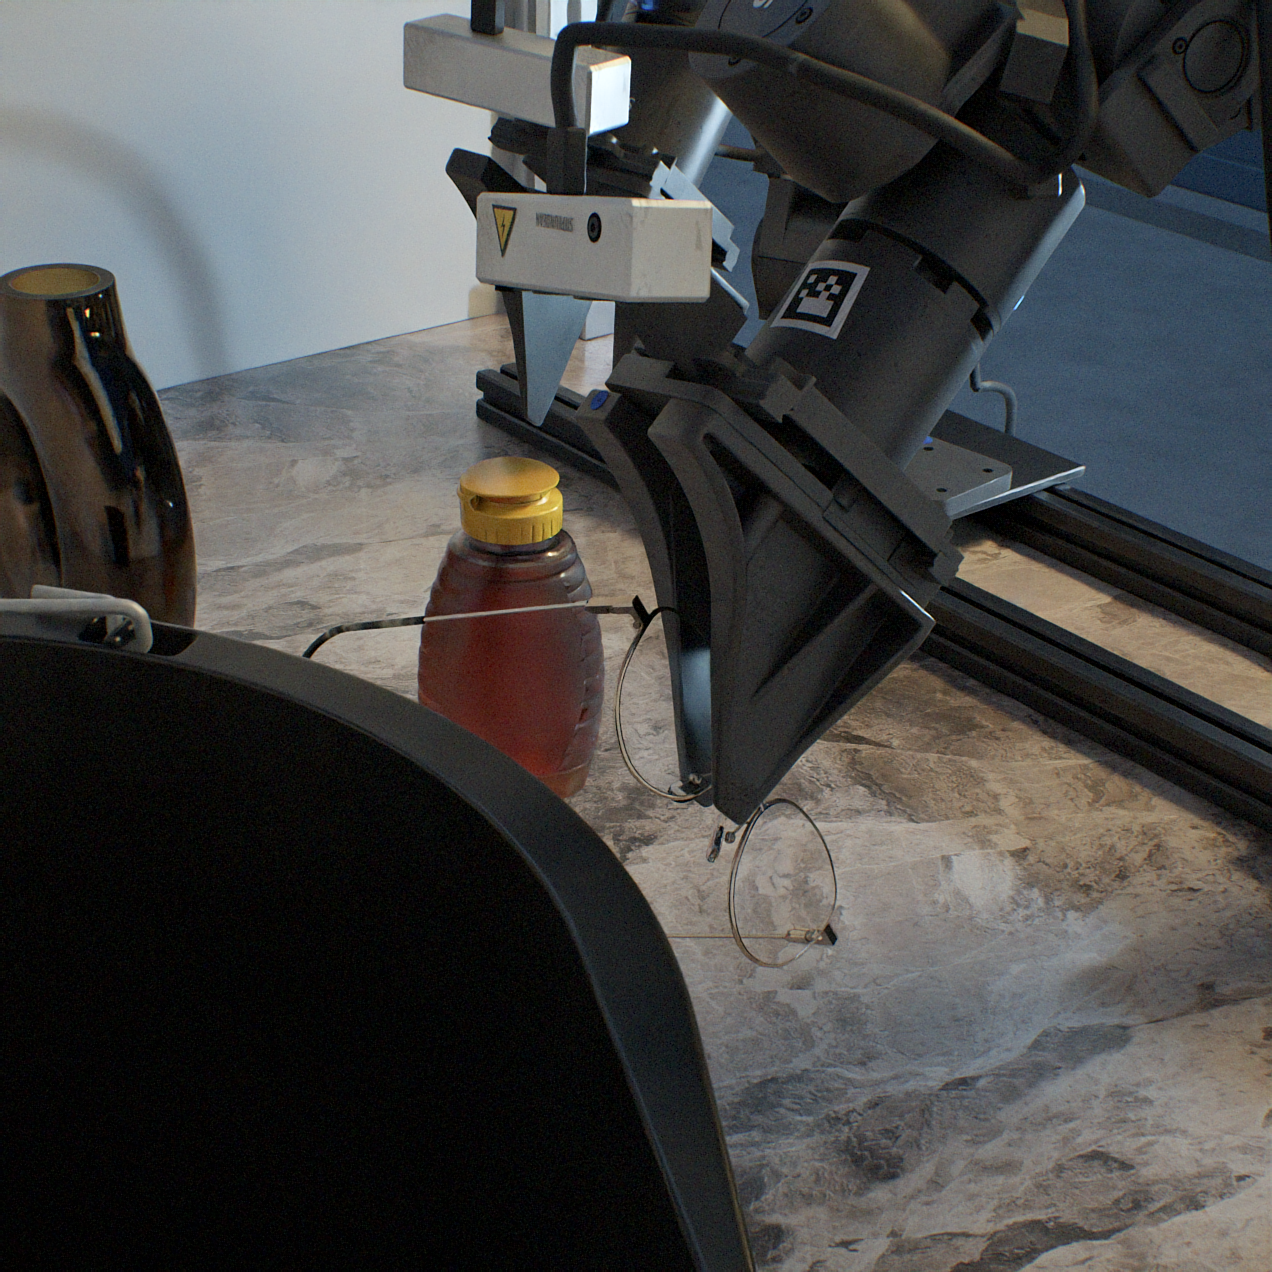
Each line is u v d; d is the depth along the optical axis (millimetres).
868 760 960
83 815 482
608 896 389
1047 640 1010
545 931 391
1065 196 610
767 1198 705
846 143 575
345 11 1323
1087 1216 701
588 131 761
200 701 463
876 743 973
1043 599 1110
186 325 1336
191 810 472
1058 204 609
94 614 469
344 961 458
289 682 457
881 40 562
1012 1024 791
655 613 606
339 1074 467
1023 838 905
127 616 469
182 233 1310
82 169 1252
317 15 1312
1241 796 919
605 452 616
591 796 926
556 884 392
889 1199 706
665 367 591
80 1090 506
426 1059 441
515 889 404
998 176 599
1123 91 581
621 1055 348
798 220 1098
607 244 535
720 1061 768
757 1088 755
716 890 865
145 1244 516
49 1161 515
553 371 908
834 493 593
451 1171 437
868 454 583
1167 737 943
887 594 600
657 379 587
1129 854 896
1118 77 582
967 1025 790
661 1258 317
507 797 418
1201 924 852
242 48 1288
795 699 615
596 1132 355
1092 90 577
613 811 916
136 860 482
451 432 1292
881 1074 764
